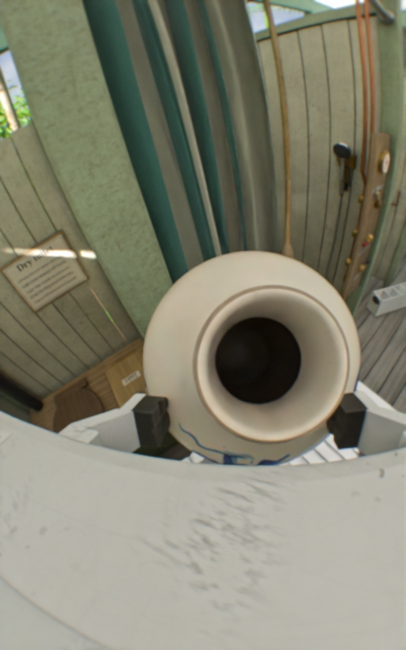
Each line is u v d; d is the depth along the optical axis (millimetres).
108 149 159
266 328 259
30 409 1173
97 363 1398
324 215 956
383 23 191
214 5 120
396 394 1180
